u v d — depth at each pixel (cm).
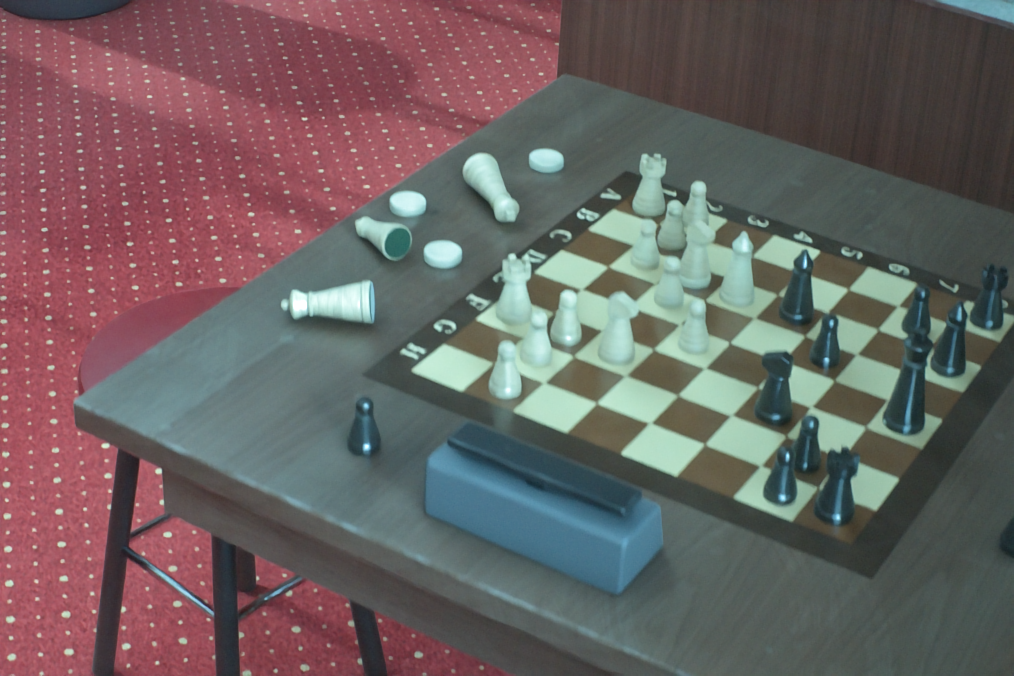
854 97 237.5
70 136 350.9
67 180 336.0
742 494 145.4
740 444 151.1
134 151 346.8
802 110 242.4
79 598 239.9
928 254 179.6
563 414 153.4
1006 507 145.6
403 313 165.3
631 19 250.4
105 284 306.2
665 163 180.9
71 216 324.8
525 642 142.0
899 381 152.3
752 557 138.9
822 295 171.8
